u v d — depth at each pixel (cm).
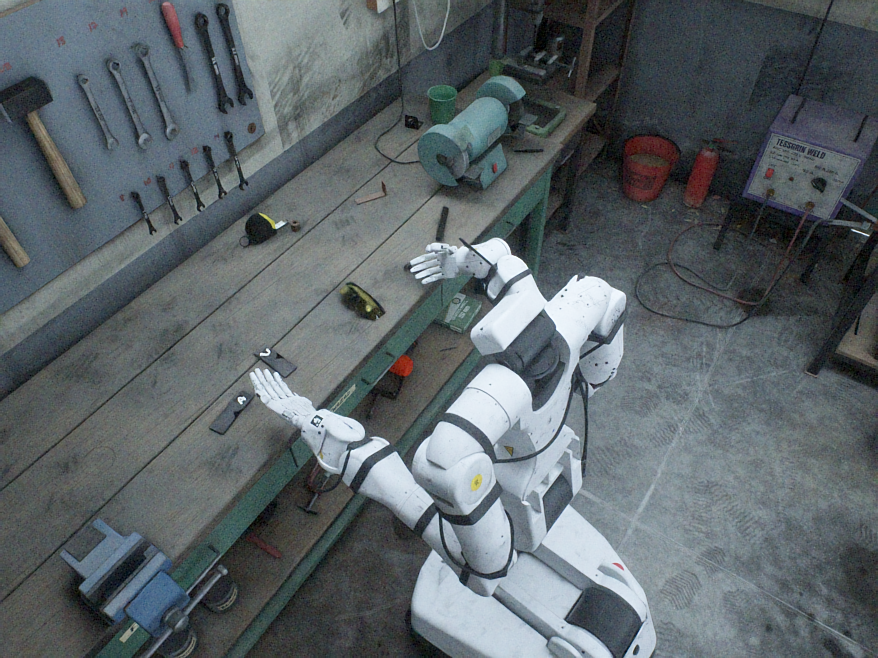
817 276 304.7
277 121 202.7
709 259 312.7
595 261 312.7
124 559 118.0
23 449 151.7
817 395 262.0
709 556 220.7
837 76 276.3
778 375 268.5
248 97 186.3
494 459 109.5
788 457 244.3
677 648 202.3
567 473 143.8
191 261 191.5
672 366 272.1
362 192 211.3
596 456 245.5
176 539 137.4
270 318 176.8
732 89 304.0
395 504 126.6
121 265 176.4
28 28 130.9
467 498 104.3
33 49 133.4
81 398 160.7
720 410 258.0
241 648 188.8
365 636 205.6
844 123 268.6
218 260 191.6
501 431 107.9
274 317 177.1
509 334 108.8
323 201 208.5
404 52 242.6
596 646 159.6
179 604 124.0
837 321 265.8
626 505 232.8
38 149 142.7
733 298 294.7
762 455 245.0
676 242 320.6
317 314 177.6
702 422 254.5
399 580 216.7
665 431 252.1
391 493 126.6
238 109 185.0
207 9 163.2
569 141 274.2
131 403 159.6
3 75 130.7
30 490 145.0
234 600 193.5
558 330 116.4
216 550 147.0
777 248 317.1
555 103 277.1
